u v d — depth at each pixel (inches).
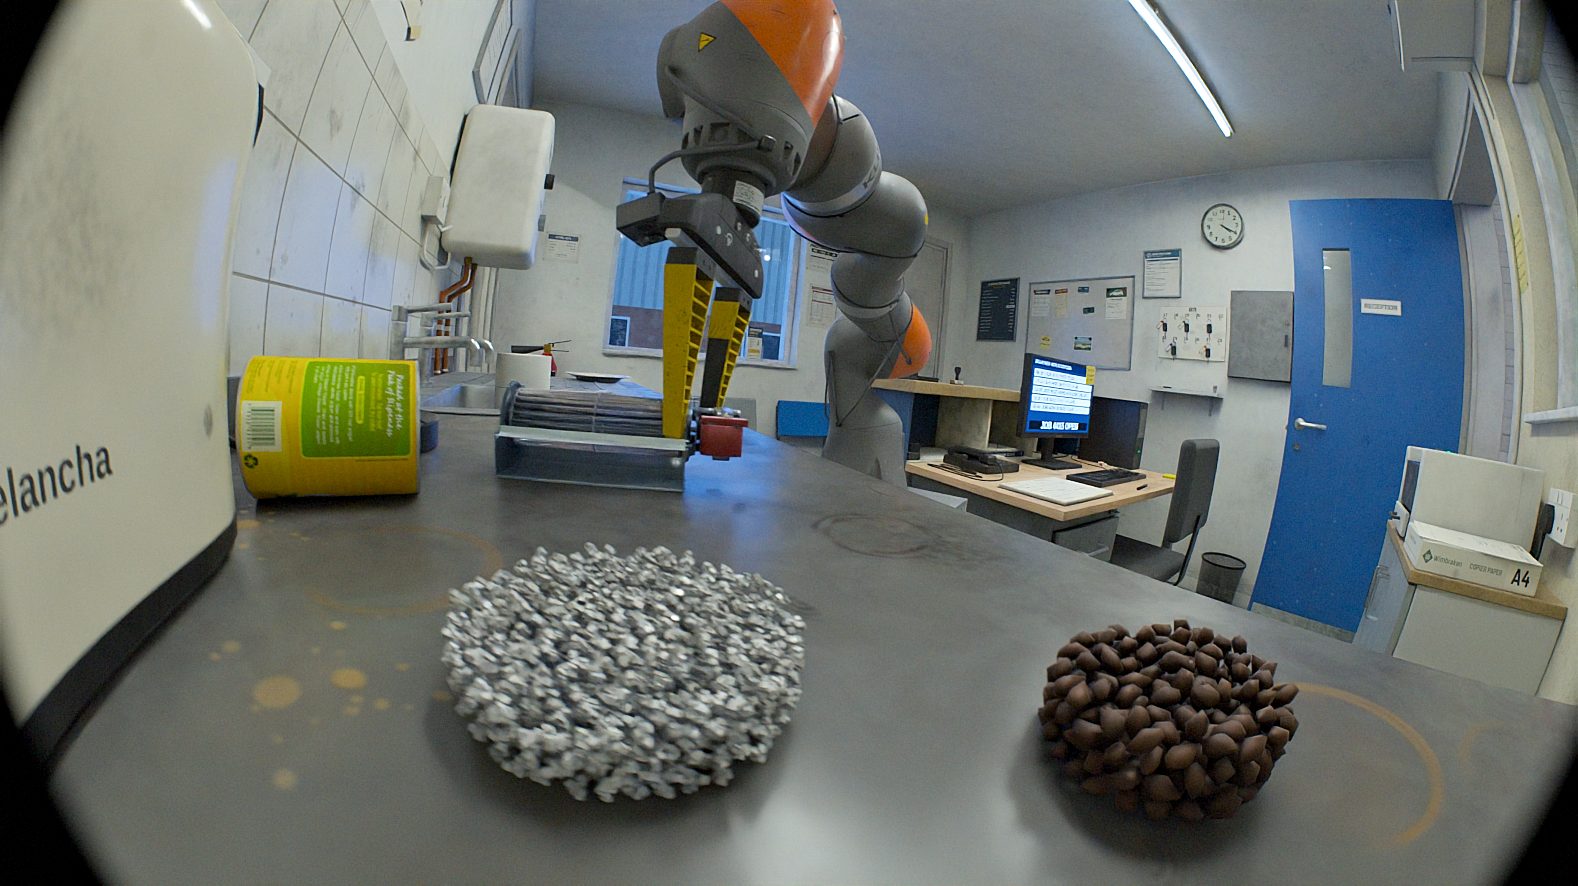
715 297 15.03
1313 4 25.06
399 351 22.77
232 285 8.96
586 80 79.45
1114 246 103.69
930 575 8.42
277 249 11.57
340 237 17.23
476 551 6.96
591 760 2.71
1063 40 55.35
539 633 3.98
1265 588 58.59
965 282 148.80
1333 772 2.16
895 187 26.54
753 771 3.55
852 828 2.96
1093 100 68.89
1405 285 37.31
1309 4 25.52
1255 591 60.19
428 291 36.29
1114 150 84.25
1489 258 21.42
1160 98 61.19
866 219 26.93
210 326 3.37
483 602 4.18
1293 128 51.04
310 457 6.33
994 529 11.48
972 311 146.93
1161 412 93.57
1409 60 15.23
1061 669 3.96
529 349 88.98
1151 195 93.32
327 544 5.61
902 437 47.93
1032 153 95.63
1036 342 125.31
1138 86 60.31
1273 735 2.23
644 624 4.19
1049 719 3.97
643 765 3.14
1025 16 52.43
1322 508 51.30
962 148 100.39
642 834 2.67
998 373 137.48
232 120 2.75
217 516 3.54
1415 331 36.41
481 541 7.39
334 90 12.39
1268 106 49.47
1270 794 2.34
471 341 25.06
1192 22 40.77
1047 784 3.31
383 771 2.36
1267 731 2.57
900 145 104.01
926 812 3.12
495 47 38.29
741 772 3.52
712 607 4.69
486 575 6.25
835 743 4.01
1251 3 31.70
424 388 28.35
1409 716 2.17
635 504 10.95
